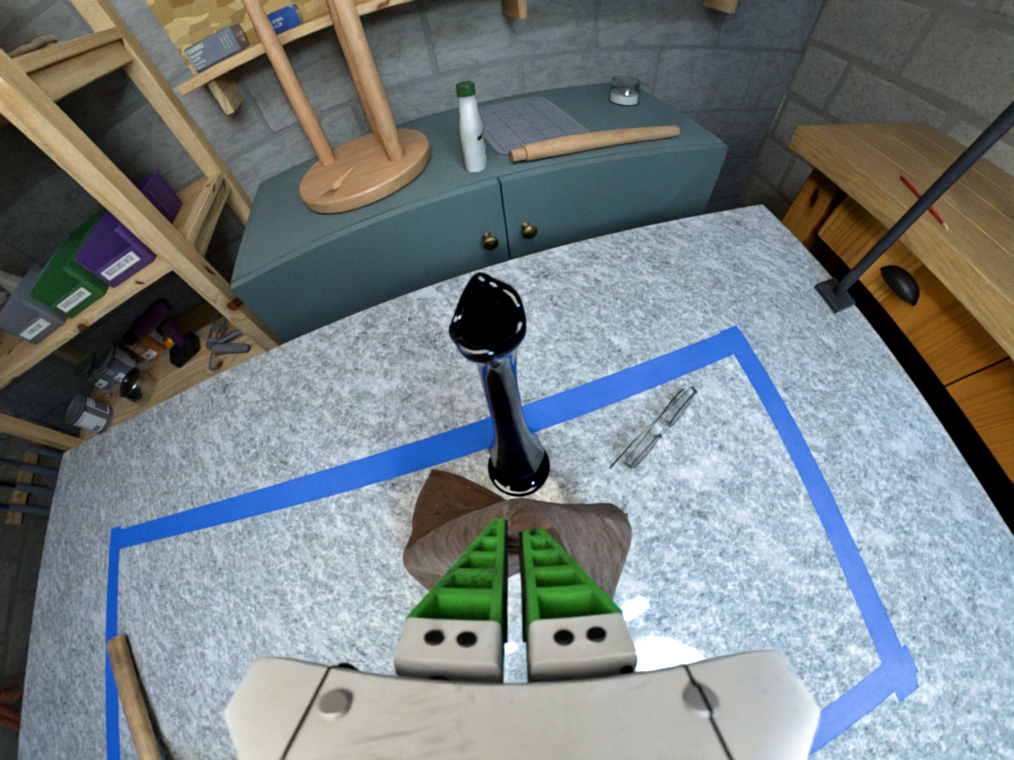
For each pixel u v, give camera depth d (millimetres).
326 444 428
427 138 629
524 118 682
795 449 340
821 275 445
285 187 705
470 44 625
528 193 608
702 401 388
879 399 341
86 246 441
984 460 569
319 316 715
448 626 66
